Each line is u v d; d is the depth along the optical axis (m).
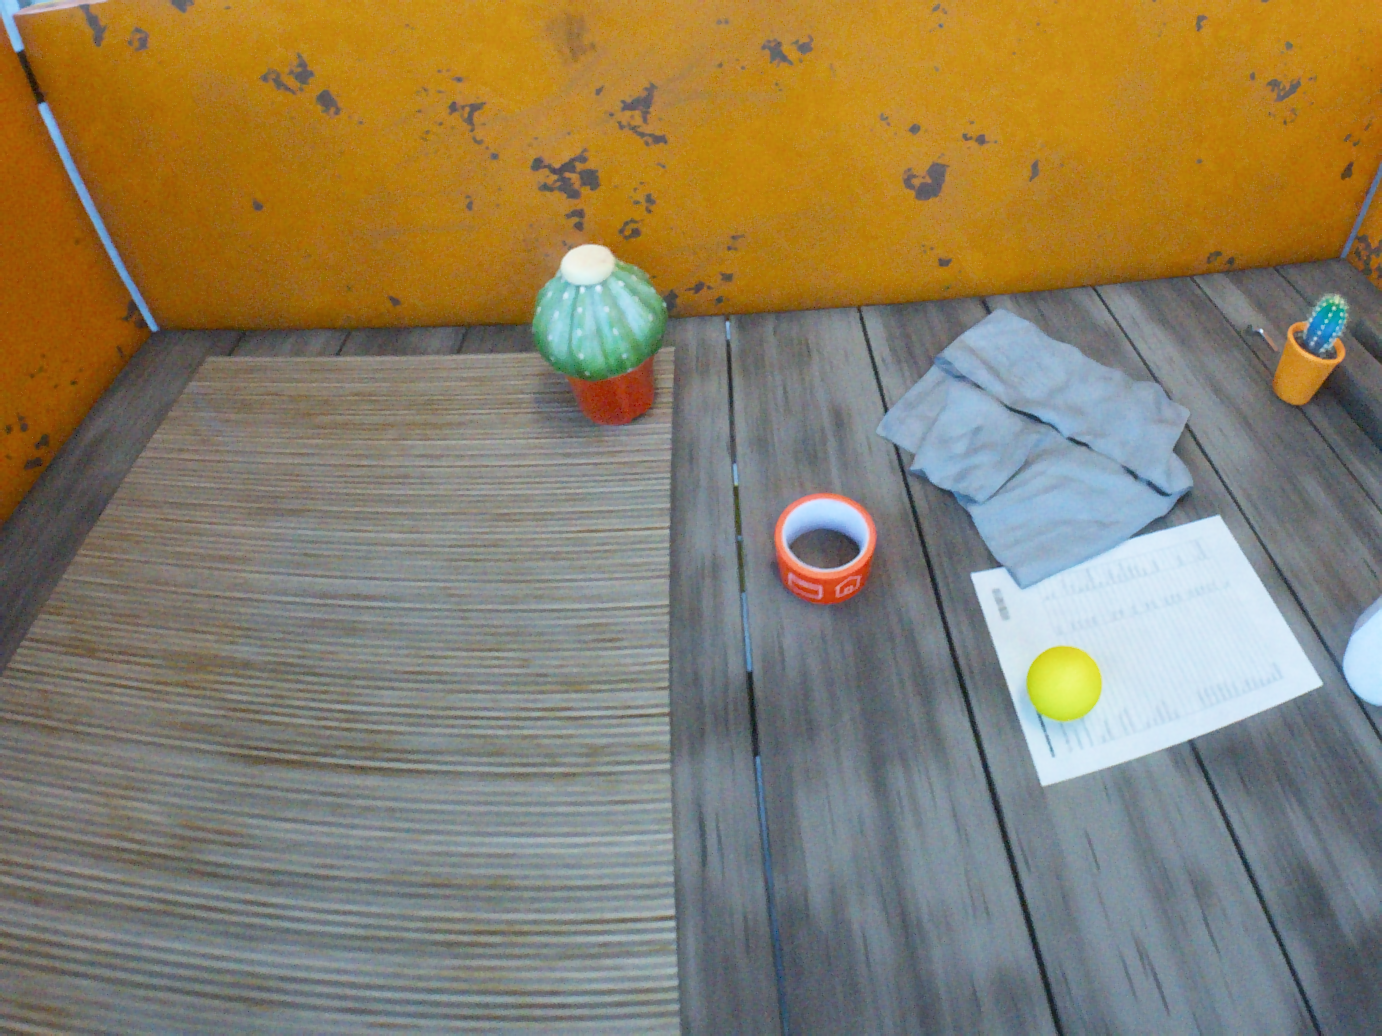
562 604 0.581
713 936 0.362
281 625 0.509
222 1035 0.243
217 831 0.349
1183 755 0.475
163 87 0.659
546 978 0.322
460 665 0.514
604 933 0.354
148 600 0.492
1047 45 0.836
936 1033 0.312
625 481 0.711
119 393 0.706
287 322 0.857
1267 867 0.388
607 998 0.317
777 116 0.829
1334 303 0.777
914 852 0.421
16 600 0.449
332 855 0.360
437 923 0.338
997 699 0.529
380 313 0.876
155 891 0.300
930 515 0.699
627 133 0.807
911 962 0.353
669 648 0.558
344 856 0.361
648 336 0.723
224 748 0.403
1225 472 0.742
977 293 1.024
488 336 0.890
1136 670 0.546
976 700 0.529
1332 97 0.951
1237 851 0.403
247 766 0.397
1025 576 0.623
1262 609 0.589
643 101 0.791
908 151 0.882
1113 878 0.396
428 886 0.358
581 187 0.833
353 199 0.784
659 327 0.738
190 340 0.810
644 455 0.744
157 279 0.782
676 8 0.742
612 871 0.392
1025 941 0.362
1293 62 0.907
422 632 0.534
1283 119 0.956
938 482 0.732
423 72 0.723
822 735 0.501
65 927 0.260
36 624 0.435
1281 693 0.513
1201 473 0.743
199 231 0.761
